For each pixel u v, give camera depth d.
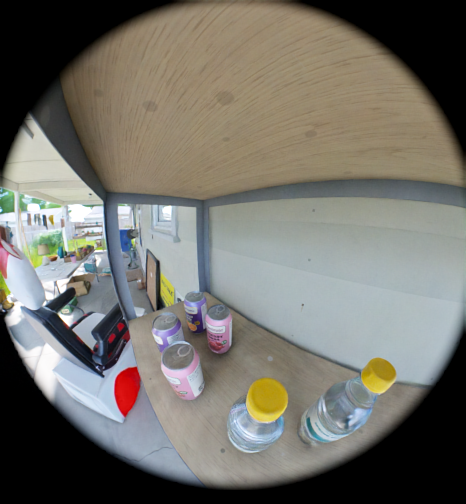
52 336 0.190
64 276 0.750
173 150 0.127
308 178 0.205
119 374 0.455
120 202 0.282
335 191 0.193
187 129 0.093
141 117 0.067
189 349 0.165
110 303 1.454
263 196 0.305
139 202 0.323
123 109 0.053
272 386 0.065
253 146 0.125
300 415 0.111
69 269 0.903
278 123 0.084
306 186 0.230
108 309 1.320
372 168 0.115
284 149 0.125
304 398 0.141
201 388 0.155
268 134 0.101
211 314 0.258
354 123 0.061
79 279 1.583
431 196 0.076
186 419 0.108
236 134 0.104
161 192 0.330
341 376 0.162
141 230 2.290
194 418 0.113
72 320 0.877
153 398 0.130
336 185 0.190
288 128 0.089
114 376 0.415
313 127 0.081
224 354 0.258
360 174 0.143
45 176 1.019
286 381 0.183
